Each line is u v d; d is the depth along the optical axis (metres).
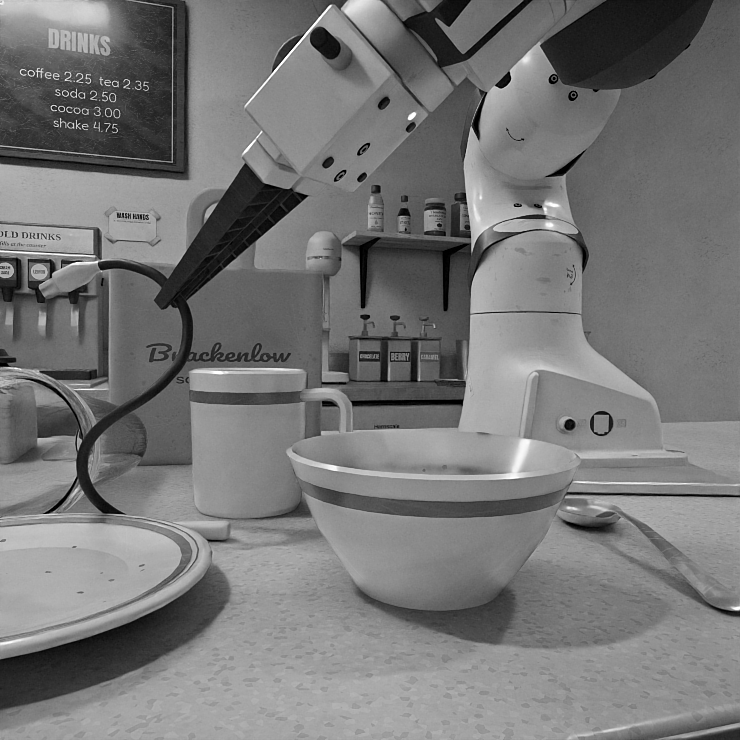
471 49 0.267
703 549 0.363
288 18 2.573
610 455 0.574
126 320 0.585
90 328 2.233
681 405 2.155
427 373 2.496
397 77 0.274
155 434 0.597
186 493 0.485
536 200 0.646
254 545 0.359
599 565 0.333
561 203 0.651
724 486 0.499
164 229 2.461
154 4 2.401
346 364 2.653
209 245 0.327
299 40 0.297
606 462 0.563
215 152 2.507
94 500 0.355
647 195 2.318
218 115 2.506
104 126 2.364
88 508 0.436
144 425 0.593
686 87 2.141
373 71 0.271
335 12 0.272
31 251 2.176
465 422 0.629
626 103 2.430
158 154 2.422
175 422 0.601
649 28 0.338
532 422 0.573
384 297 2.728
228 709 0.195
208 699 0.201
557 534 0.389
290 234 2.603
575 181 2.743
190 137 2.478
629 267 2.409
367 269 2.703
